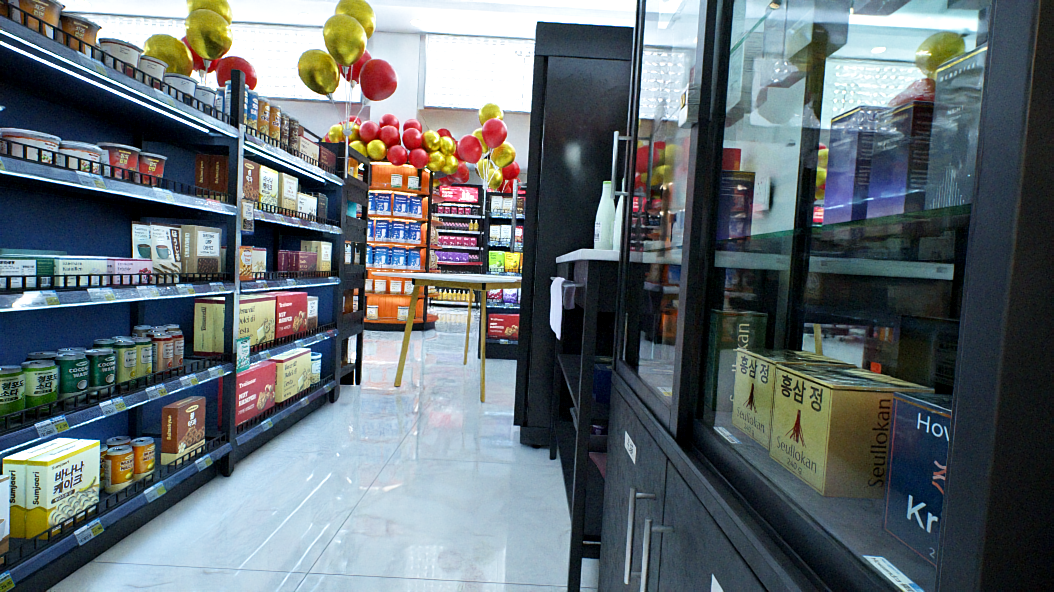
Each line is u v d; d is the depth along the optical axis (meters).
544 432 2.263
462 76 5.961
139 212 1.779
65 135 1.510
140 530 1.456
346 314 2.943
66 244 1.533
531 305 2.247
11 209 1.364
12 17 0.999
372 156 5.375
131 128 1.725
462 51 5.947
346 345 3.194
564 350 2.245
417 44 5.903
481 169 5.666
